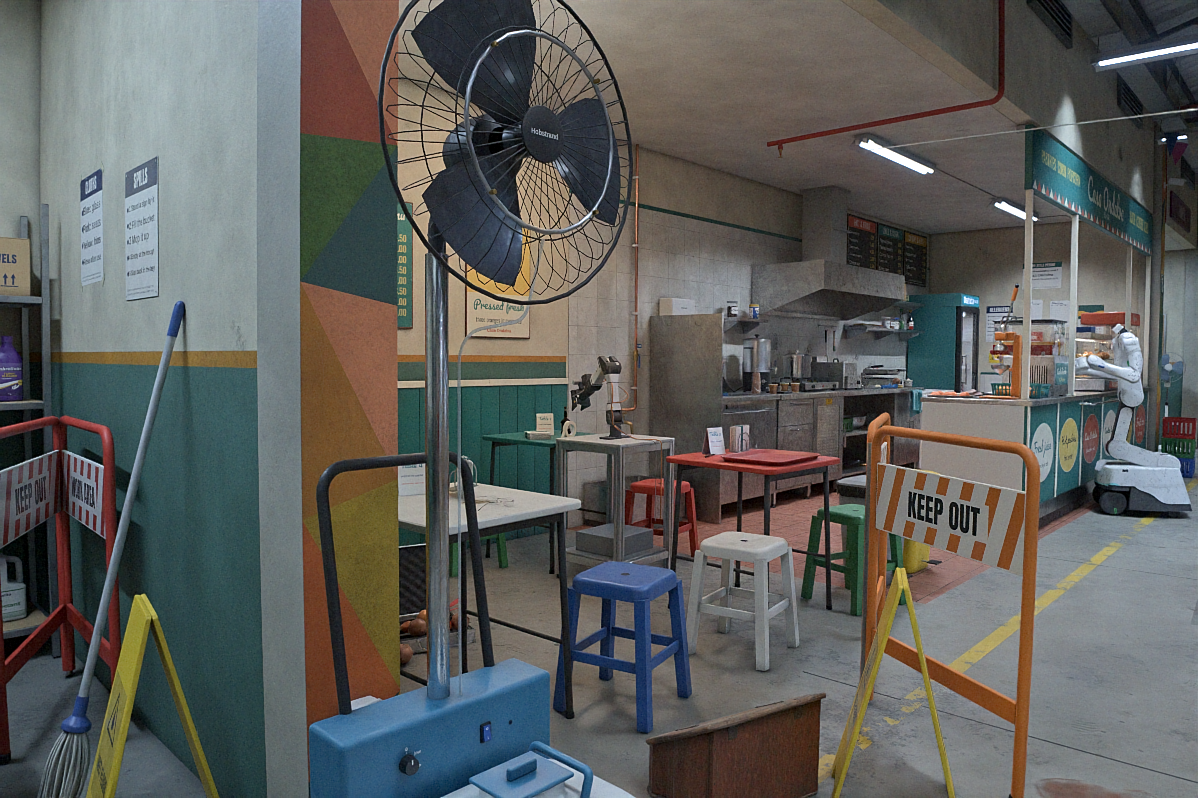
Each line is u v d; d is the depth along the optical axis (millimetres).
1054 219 8835
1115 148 6957
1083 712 2668
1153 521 5896
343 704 1394
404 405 4659
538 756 1389
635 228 6006
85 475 2588
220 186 1985
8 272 2965
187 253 2148
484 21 1216
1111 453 6252
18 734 2439
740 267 7059
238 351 1928
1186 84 8962
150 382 2377
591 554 4279
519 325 5260
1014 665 3102
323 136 1598
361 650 1701
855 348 8677
